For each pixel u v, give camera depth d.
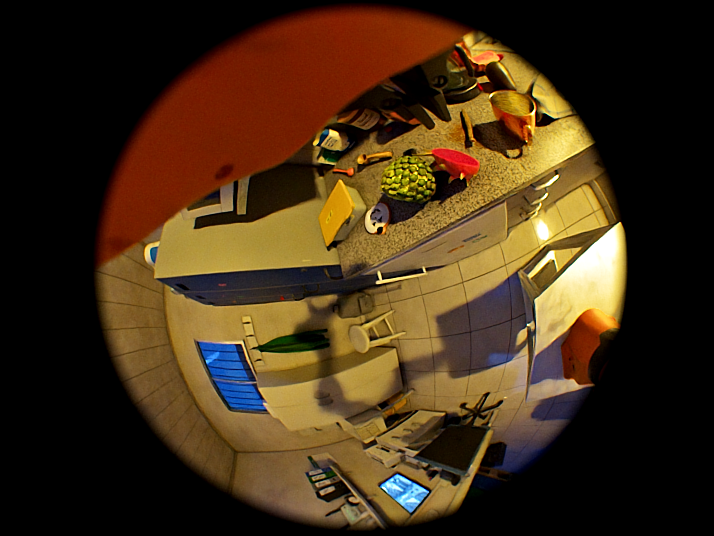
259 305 1.354
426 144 0.269
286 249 0.516
